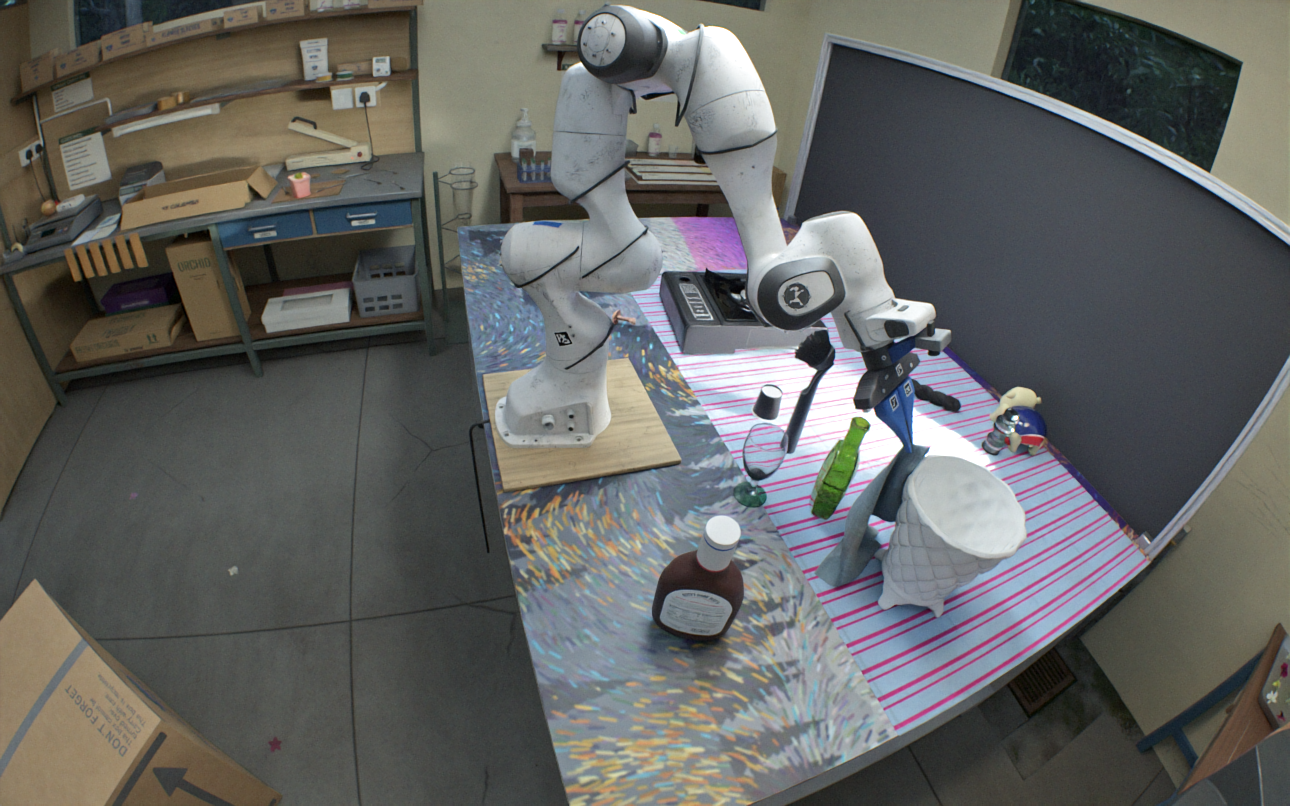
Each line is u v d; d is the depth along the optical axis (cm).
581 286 84.4
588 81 69.7
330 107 224.9
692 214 337.5
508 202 285.4
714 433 108.6
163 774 68.7
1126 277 92.9
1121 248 92.8
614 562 83.0
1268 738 29.1
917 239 152.9
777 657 72.5
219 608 145.8
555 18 239.1
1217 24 82.8
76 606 128.5
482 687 144.2
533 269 81.3
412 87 233.7
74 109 163.2
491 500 199.1
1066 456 113.6
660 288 145.9
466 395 243.4
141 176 189.2
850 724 64.8
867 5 228.1
